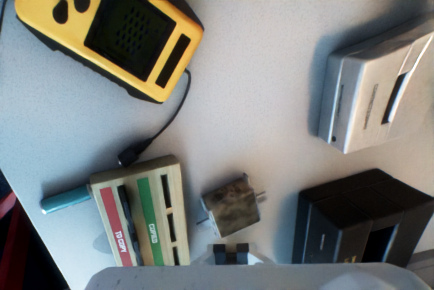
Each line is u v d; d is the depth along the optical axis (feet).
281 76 0.934
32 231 3.906
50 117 0.868
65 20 0.660
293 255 1.408
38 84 0.814
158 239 1.116
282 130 1.043
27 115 0.853
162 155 1.005
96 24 0.679
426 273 1.950
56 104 0.852
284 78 0.939
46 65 0.792
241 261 0.815
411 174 1.286
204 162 1.052
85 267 1.220
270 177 1.147
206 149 1.025
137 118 0.919
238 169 1.098
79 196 0.978
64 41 0.686
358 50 0.875
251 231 1.292
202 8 0.789
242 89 0.933
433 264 1.902
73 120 0.885
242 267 0.688
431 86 0.899
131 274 0.730
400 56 0.827
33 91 0.821
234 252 1.346
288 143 1.077
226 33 0.834
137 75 0.758
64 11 0.650
